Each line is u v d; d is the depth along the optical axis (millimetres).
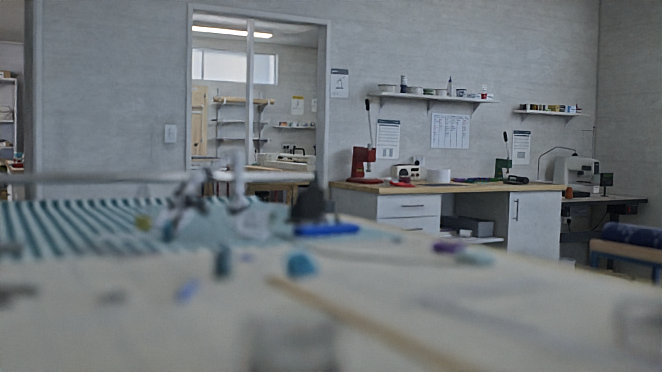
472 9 5208
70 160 3810
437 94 4927
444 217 5072
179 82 4096
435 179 4768
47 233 1882
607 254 2978
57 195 3788
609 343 945
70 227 2019
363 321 1019
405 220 4239
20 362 807
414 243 1871
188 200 1802
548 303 1185
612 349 917
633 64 5646
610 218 5762
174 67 4073
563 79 5776
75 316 1026
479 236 4738
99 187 3903
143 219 1992
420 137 5044
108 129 3904
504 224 4728
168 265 1463
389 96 4812
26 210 2453
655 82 5458
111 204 2709
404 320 1055
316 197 2262
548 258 4924
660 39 5405
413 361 856
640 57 5582
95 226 2057
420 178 5073
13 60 8227
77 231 1938
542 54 5626
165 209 1813
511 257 1669
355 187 4340
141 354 855
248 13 4277
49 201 2620
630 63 5673
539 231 4855
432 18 5020
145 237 1858
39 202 2595
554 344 932
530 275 1440
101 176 2247
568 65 5796
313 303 1149
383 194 4141
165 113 4067
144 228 1993
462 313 1098
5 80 7937
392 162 4933
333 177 4691
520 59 5502
